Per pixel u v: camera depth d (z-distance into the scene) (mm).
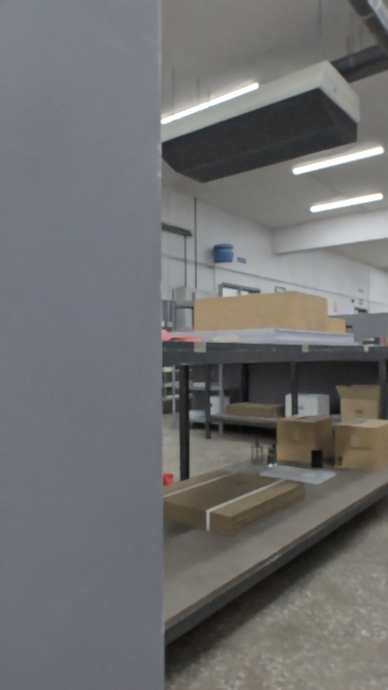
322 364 5192
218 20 3709
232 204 8289
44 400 277
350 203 8279
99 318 309
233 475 2398
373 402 4333
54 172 285
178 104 4954
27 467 268
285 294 1867
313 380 5252
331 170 6775
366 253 12464
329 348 2005
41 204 278
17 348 265
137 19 339
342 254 12569
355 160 6429
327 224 9175
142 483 335
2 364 258
